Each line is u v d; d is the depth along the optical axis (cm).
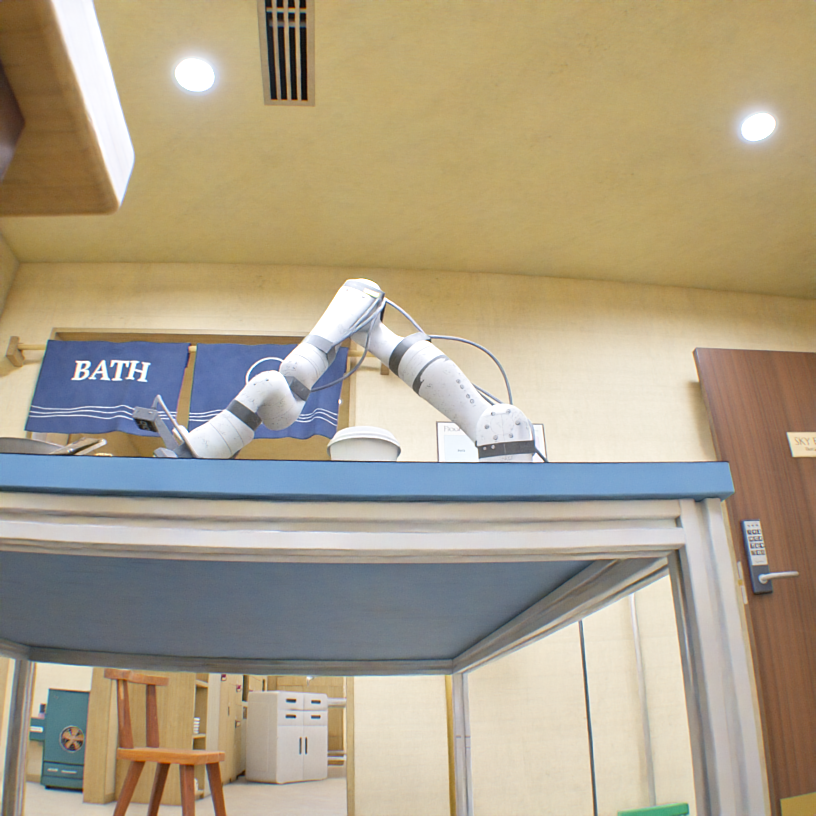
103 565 73.2
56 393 243.7
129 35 182.7
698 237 277.3
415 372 126.4
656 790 210.2
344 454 81.3
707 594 51.2
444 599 93.2
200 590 85.7
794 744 204.7
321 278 289.4
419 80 205.8
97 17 175.5
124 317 270.6
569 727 218.0
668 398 281.7
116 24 178.6
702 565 52.3
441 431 262.6
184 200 250.8
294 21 190.0
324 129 223.2
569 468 54.1
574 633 233.2
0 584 86.5
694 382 287.0
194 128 218.9
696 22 183.2
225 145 227.0
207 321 273.9
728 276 302.5
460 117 220.2
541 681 224.4
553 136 228.0
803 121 216.0
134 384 248.6
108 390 247.5
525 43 193.0
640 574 63.1
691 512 54.3
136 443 462.3
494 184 249.9
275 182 245.3
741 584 232.2
